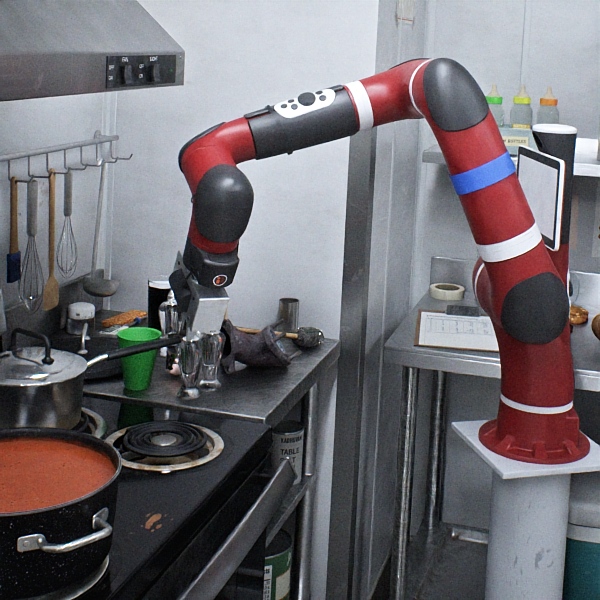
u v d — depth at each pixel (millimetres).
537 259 1699
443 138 1684
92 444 1427
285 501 2217
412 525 3010
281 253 2423
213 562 1451
